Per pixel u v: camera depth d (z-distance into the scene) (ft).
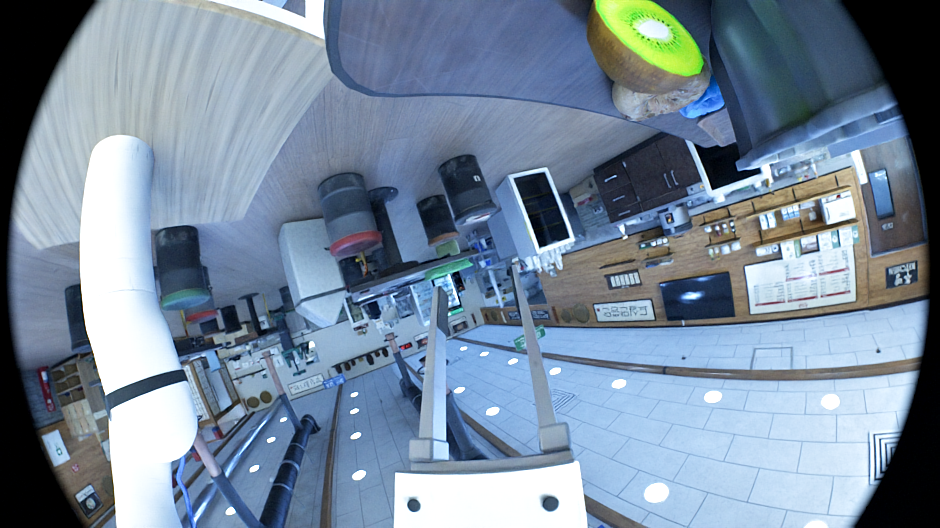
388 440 10.516
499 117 4.600
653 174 8.220
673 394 6.676
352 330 24.433
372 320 25.427
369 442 10.633
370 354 24.306
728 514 2.053
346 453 9.878
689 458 4.050
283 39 0.466
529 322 0.448
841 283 3.168
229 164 0.843
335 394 19.853
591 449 6.253
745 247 7.003
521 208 8.245
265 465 9.075
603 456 5.750
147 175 0.449
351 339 24.247
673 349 9.221
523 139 5.932
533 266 14.902
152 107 0.334
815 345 3.554
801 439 1.995
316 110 2.715
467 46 0.314
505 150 6.318
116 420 0.202
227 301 9.881
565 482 0.240
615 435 6.355
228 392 16.627
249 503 5.871
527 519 0.223
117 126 0.259
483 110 4.204
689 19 0.244
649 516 3.217
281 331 11.423
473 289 30.583
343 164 4.334
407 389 13.558
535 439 7.825
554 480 0.246
